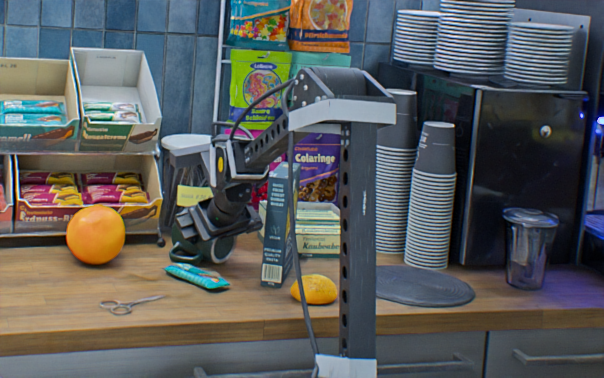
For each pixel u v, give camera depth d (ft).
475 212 6.001
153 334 4.793
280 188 5.388
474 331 5.440
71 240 5.528
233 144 5.097
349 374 3.629
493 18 6.326
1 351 4.574
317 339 5.150
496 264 6.102
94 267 5.578
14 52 6.487
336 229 6.164
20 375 4.687
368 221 3.689
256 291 5.372
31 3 6.474
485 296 5.605
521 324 5.447
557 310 5.505
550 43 6.141
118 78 6.619
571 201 6.200
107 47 6.673
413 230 6.054
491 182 6.004
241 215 5.673
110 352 4.808
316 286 5.233
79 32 6.597
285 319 5.002
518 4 6.897
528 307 5.484
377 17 7.260
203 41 6.875
